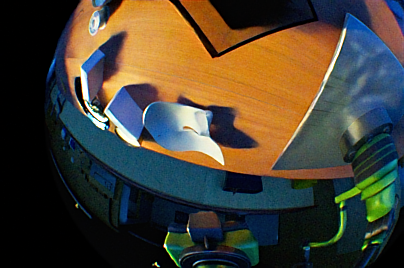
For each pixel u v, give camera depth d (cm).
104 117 28.6
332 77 17.1
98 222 149.2
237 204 201.7
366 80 16.1
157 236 491.9
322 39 14.1
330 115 22.8
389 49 10.0
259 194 225.3
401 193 105.1
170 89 21.4
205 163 42.1
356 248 64.0
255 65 18.2
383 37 9.7
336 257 87.8
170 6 11.4
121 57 15.7
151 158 194.4
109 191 217.9
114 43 13.3
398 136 31.8
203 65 18.3
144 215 461.3
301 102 22.4
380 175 14.3
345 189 172.4
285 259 200.3
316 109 22.0
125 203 280.5
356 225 105.9
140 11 10.8
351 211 135.5
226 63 18.1
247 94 21.9
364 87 17.2
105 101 23.4
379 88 16.4
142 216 428.8
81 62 12.6
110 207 191.9
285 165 38.7
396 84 14.1
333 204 190.3
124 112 20.4
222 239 9.5
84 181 167.4
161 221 585.1
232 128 28.2
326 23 12.3
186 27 14.0
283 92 21.2
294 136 27.9
